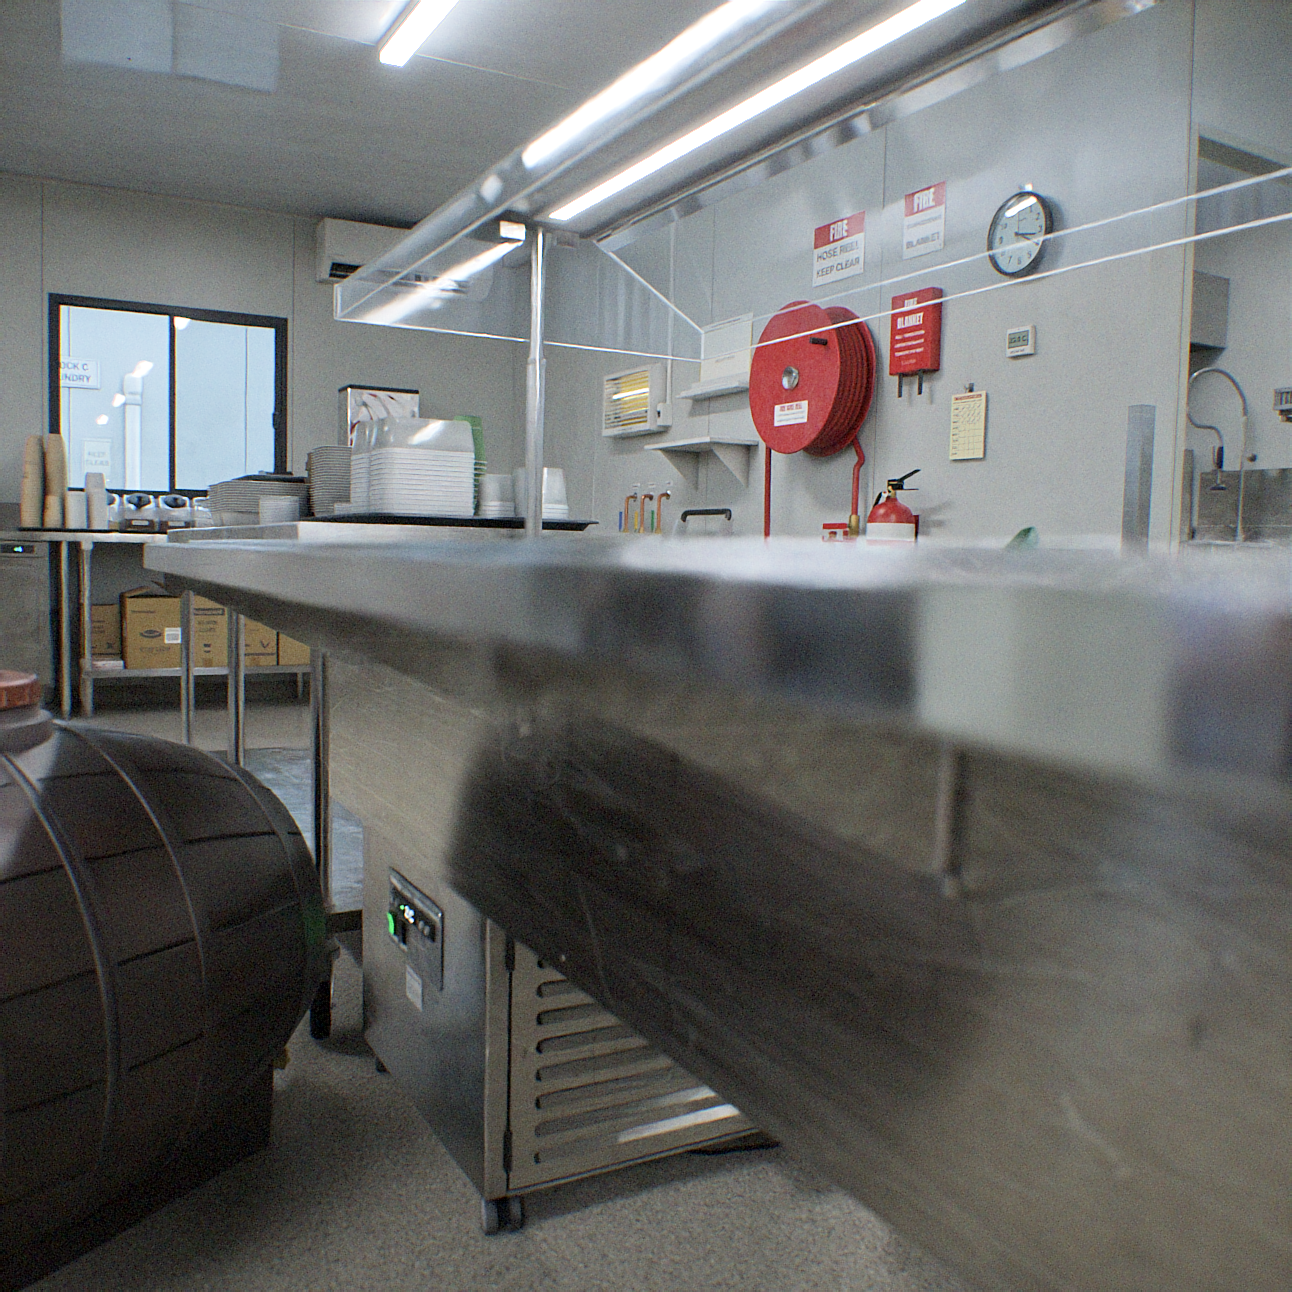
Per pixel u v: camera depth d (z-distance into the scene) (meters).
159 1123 1.299
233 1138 1.574
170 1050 1.282
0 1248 1.202
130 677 6.122
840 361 4.029
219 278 6.159
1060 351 3.390
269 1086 1.633
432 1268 1.366
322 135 5.104
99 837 1.271
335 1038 2.013
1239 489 5.989
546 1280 1.349
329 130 5.040
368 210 6.254
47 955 1.162
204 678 6.307
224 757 3.461
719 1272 1.373
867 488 4.171
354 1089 1.823
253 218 6.214
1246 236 6.009
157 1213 1.457
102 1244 1.384
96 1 3.820
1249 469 6.038
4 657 5.298
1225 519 6.167
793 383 4.193
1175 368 3.197
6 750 1.292
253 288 6.248
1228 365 6.128
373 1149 1.639
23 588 5.312
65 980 1.172
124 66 4.360
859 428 4.141
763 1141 1.693
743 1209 1.512
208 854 1.389
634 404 5.652
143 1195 1.436
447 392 6.829
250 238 6.216
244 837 1.469
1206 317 6.035
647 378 5.366
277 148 5.280
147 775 1.405
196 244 6.087
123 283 5.933
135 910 1.261
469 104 4.718
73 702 5.995
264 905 1.449
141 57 4.277
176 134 5.104
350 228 6.246
